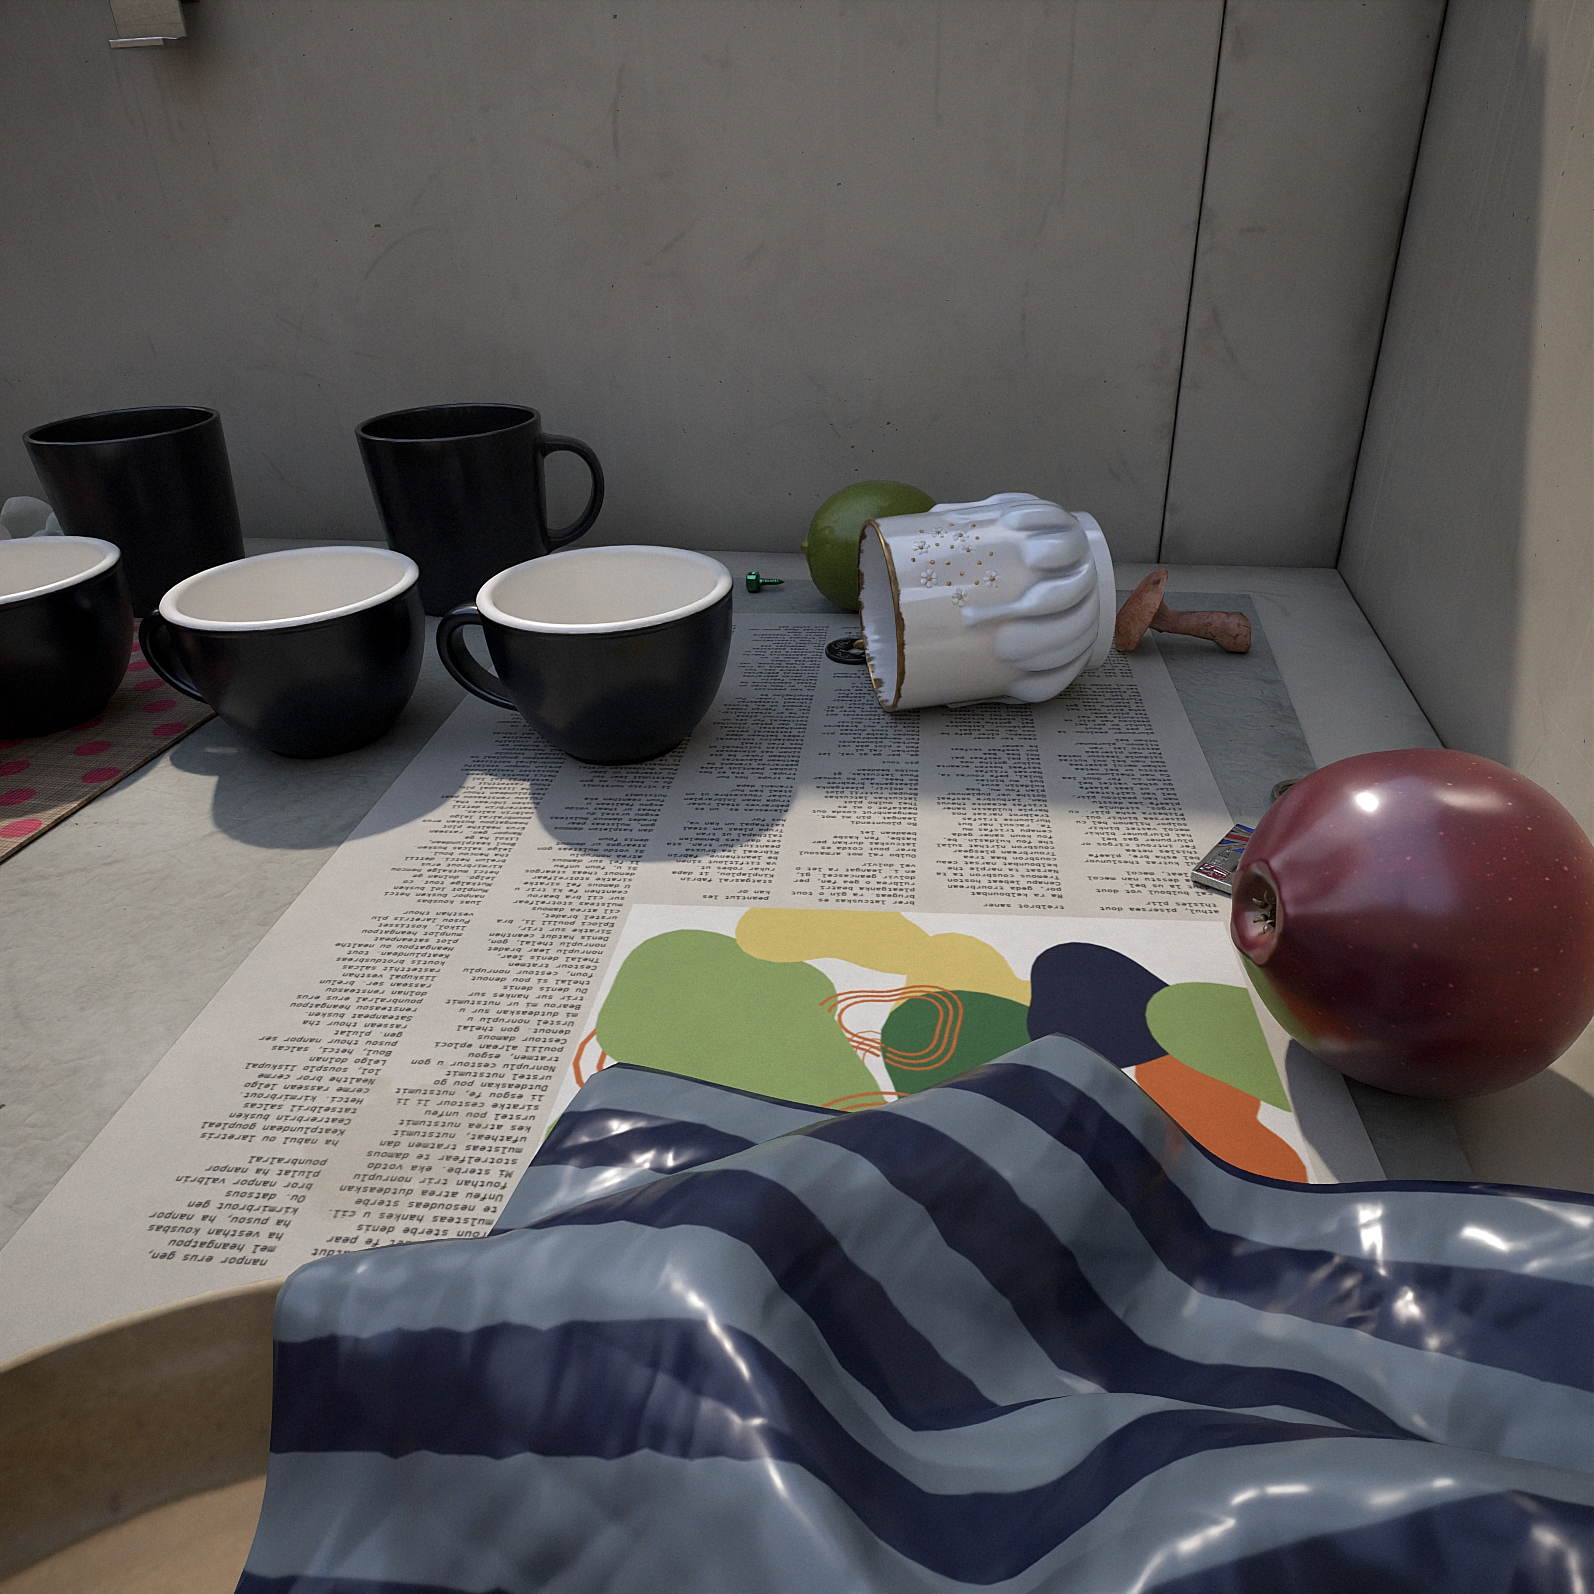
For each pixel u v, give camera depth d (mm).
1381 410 552
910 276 586
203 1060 303
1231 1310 226
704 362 626
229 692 422
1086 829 388
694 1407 152
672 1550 143
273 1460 191
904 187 567
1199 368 580
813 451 638
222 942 350
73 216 656
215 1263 247
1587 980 235
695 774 432
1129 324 576
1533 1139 267
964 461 624
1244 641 505
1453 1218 228
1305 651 517
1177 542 623
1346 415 577
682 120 572
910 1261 197
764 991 320
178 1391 203
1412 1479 125
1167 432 597
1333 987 247
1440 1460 127
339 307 651
